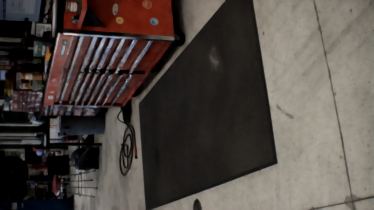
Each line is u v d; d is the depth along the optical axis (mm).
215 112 3247
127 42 3695
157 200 4457
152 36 3609
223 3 3166
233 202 2961
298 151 2305
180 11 3986
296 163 2318
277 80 2508
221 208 3126
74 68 4101
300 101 2301
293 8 2370
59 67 3943
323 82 2128
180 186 3868
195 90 3606
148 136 4789
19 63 5785
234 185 2956
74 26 3400
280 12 2488
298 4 2327
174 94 4063
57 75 4113
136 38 3565
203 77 3463
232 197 2977
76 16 3333
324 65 2123
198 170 3510
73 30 3386
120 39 3601
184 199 3788
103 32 3468
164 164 4278
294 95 2352
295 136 2334
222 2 3189
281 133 2458
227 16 3098
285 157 2415
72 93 4639
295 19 2352
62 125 6749
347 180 1950
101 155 7258
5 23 6280
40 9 4178
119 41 3633
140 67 4230
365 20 1863
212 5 3348
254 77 2738
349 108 1953
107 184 6777
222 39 3165
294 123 2346
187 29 3816
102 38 3516
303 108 2275
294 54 2358
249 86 2793
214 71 3279
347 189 1947
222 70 3155
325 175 2095
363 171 1858
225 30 3123
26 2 4030
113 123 6451
